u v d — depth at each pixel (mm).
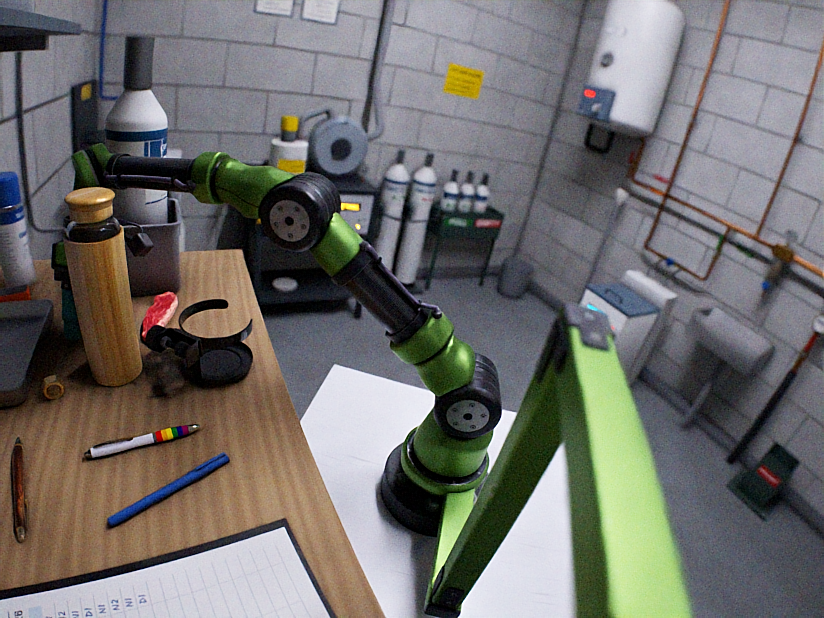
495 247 3227
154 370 510
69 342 491
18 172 761
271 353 604
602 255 2648
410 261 2699
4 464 320
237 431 464
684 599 98
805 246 1573
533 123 2796
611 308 1973
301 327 2207
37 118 849
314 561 351
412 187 2514
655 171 2249
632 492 135
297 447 467
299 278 2384
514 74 2525
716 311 1994
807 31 1364
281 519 379
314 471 443
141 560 299
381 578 512
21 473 313
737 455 1834
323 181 459
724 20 1713
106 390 457
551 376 257
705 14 1795
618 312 1939
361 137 2011
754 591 1202
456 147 2620
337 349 2111
